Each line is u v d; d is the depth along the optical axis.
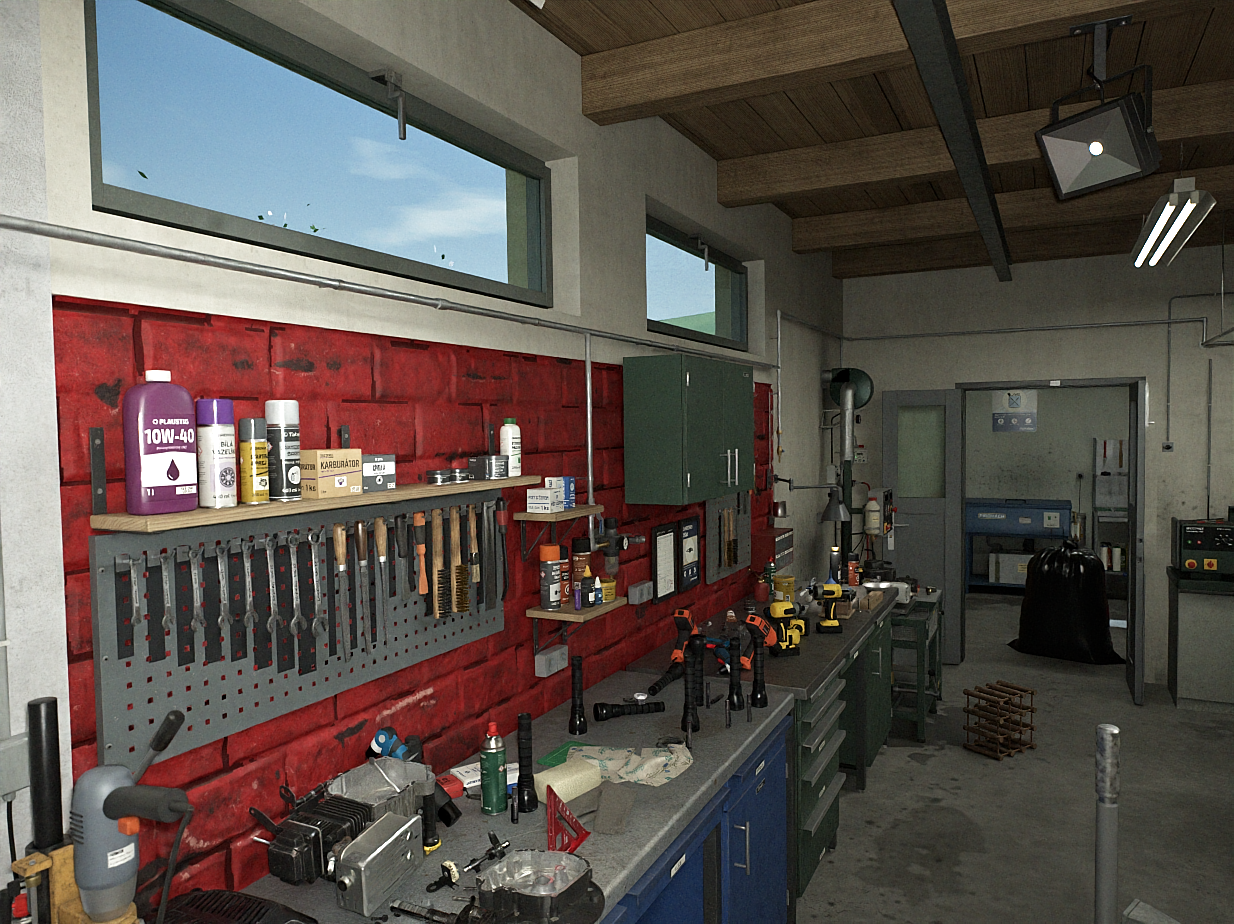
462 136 2.521
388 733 2.034
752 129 3.739
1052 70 3.151
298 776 1.878
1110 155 2.336
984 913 3.162
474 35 2.424
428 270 2.387
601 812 1.991
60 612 1.421
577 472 2.981
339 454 1.790
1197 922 3.086
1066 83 3.275
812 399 5.873
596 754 2.387
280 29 1.979
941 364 6.395
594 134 3.061
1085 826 3.825
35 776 1.185
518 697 2.673
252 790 1.774
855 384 5.989
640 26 2.758
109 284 1.491
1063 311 6.017
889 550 6.436
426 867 1.798
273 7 1.885
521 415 2.664
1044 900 3.242
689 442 3.189
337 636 1.946
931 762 4.568
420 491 1.986
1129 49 2.985
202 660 1.637
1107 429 8.885
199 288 1.648
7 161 1.344
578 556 2.817
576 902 1.647
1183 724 5.074
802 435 5.644
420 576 2.144
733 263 4.666
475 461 2.277
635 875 1.811
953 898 3.265
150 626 1.541
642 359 3.232
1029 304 6.111
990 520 8.848
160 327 1.586
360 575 1.959
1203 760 4.541
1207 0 2.224
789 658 3.349
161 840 1.602
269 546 1.775
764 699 2.777
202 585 1.665
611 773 2.262
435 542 2.203
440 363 2.313
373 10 2.064
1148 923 2.916
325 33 2.012
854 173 3.879
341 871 1.561
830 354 6.341
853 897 3.282
